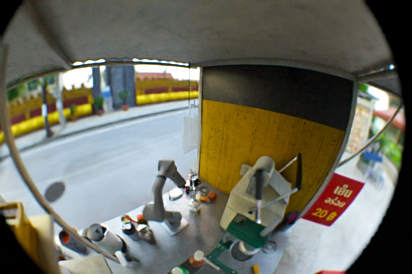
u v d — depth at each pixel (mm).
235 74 636
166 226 589
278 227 494
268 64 480
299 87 402
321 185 341
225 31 286
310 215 366
